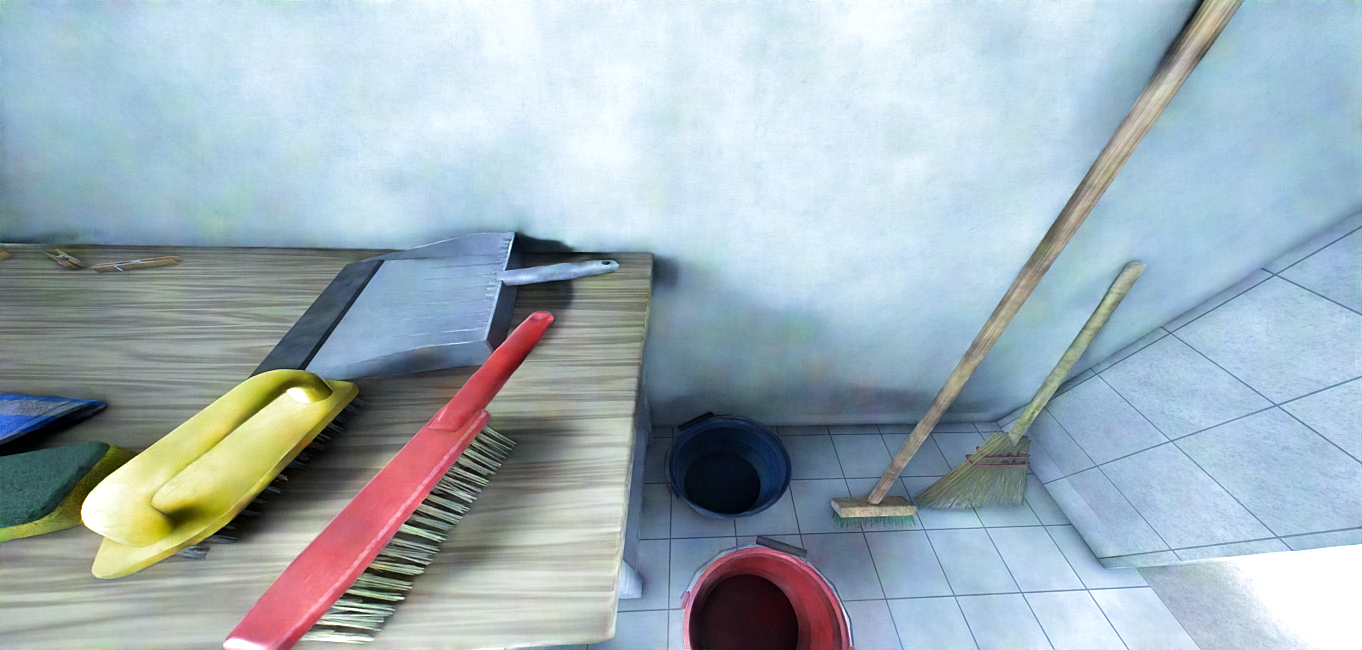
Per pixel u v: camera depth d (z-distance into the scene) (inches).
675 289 26.01
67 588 9.38
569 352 16.34
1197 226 23.23
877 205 21.09
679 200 20.35
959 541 37.28
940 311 29.17
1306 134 18.69
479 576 9.96
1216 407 28.68
